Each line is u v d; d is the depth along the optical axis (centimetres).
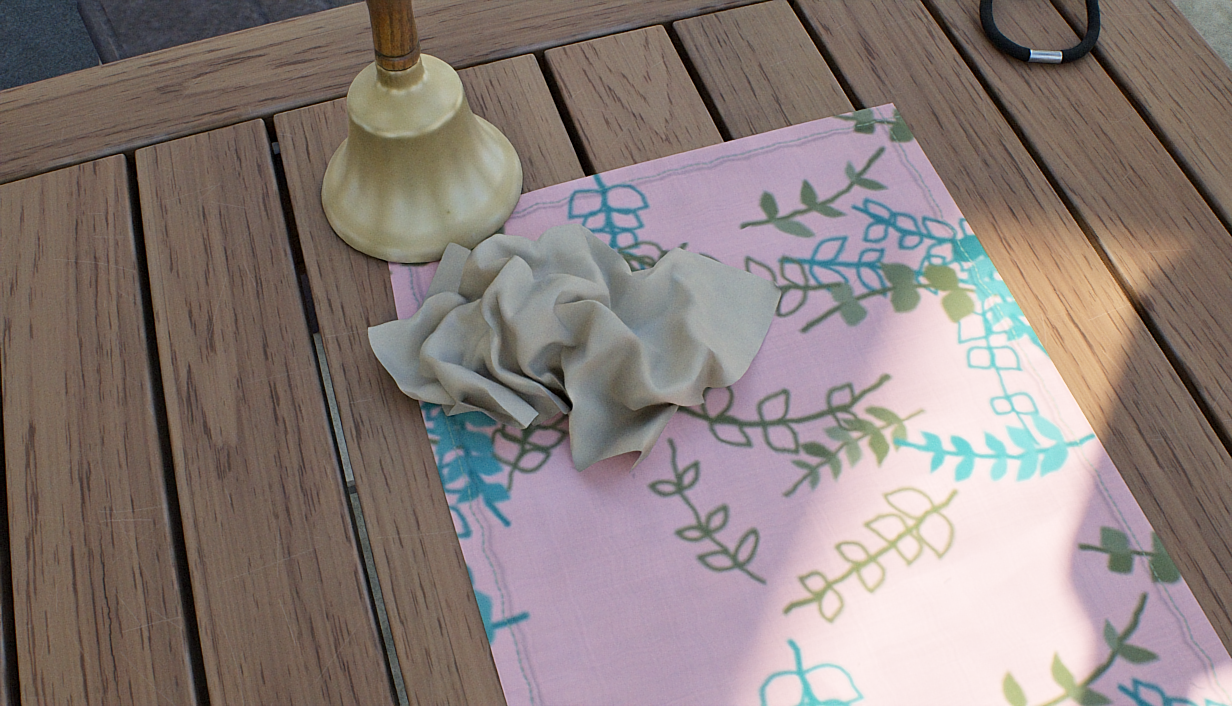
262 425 41.5
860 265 45.1
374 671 36.6
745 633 37.1
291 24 52.9
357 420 41.6
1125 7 53.4
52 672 36.5
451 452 40.8
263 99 50.3
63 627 37.4
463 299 42.3
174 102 50.3
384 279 45.0
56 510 39.7
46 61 155.7
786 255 45.4
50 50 156.9
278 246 45.9
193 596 38.2
